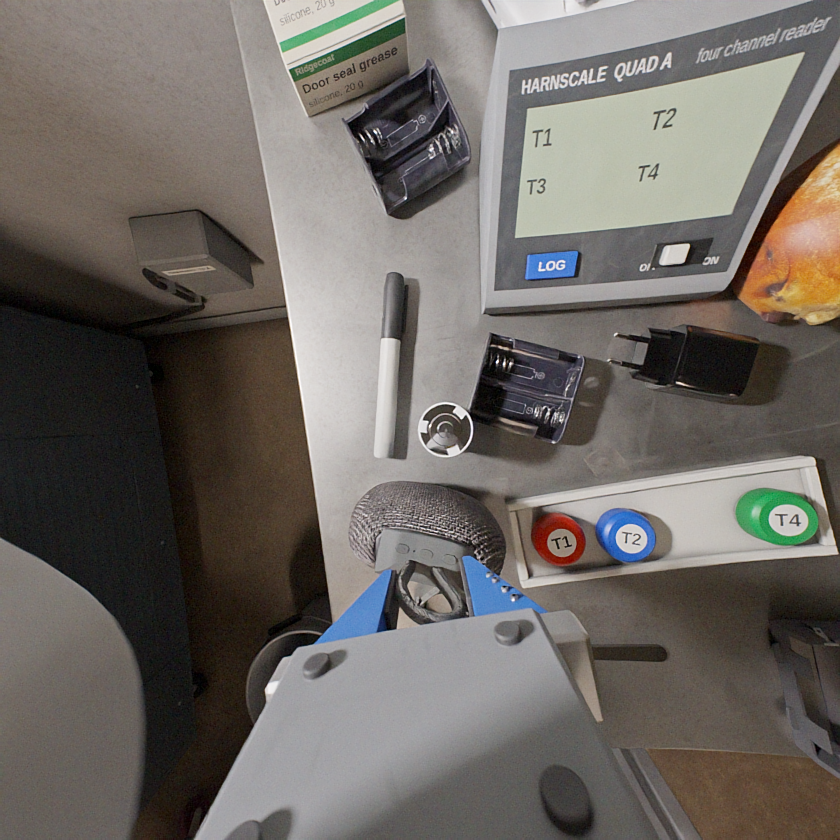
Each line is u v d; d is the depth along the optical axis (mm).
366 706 69
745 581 265
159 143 448
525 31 184
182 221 564
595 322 264
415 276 270
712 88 190
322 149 271
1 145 449
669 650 270
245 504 1117
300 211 274
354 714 68
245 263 680
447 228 268
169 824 1164
